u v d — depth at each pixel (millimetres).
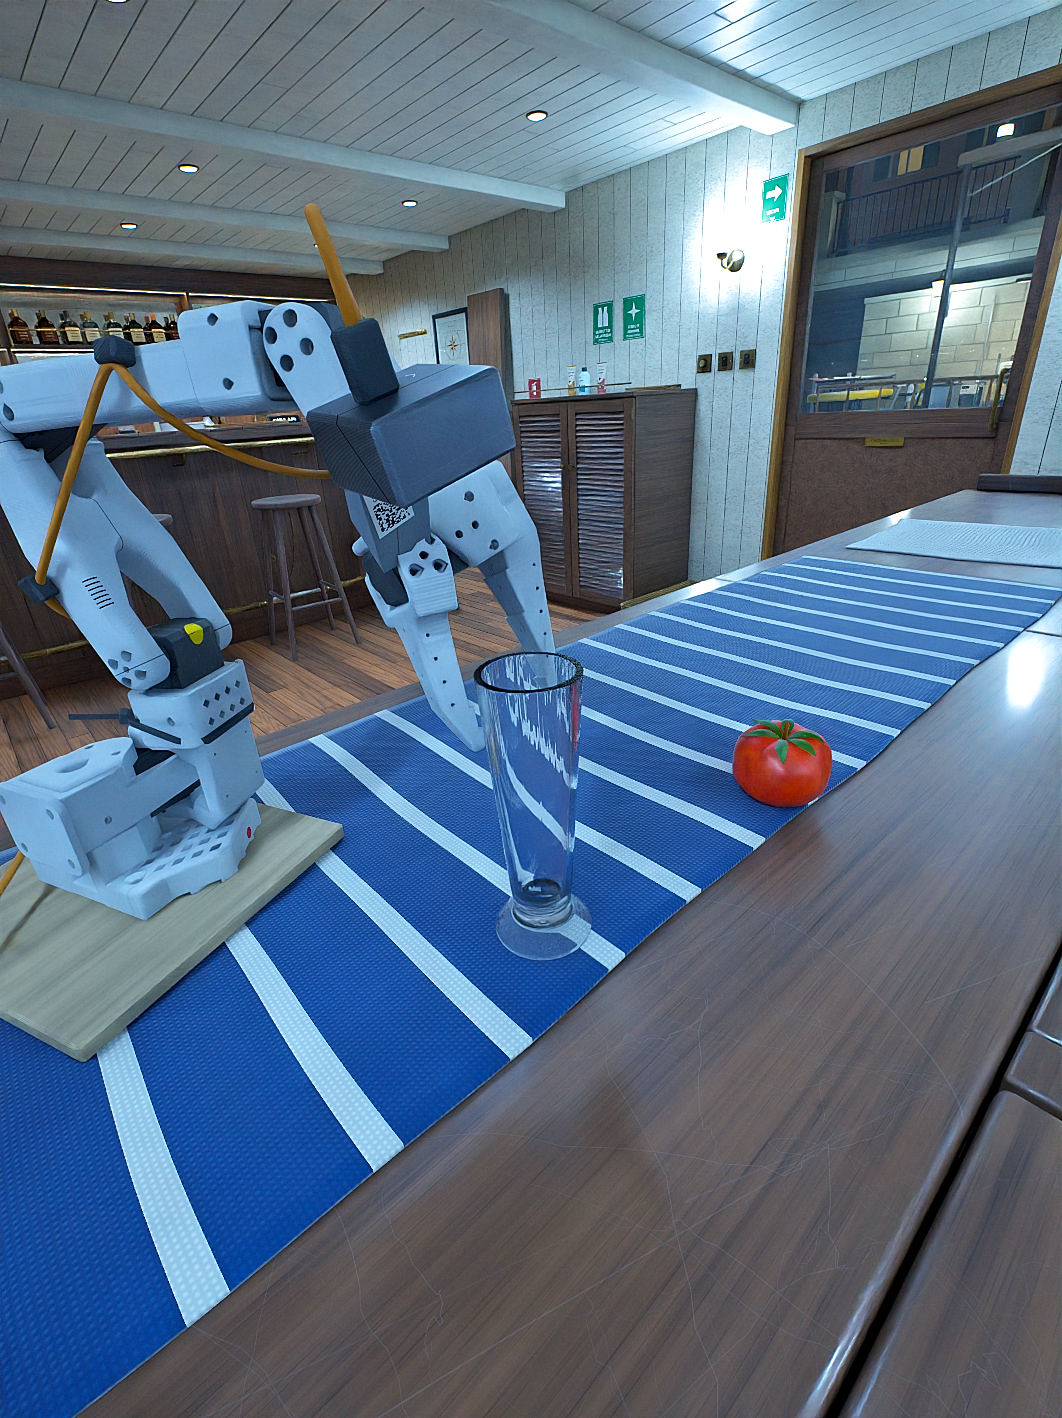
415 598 244
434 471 174
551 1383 171
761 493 3261
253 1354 180
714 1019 267
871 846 361
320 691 2922
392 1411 168
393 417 162
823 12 1994
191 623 328
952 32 2156
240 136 2525
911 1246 200
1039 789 402
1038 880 330
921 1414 162
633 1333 179
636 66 2098
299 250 4436
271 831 384
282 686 3002
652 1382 170
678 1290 187
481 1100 242
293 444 3551
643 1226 202
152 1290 191
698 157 2978
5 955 305
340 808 423
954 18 2073
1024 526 1094
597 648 664
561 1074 249
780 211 2795
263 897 337
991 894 323
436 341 4710
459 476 180
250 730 363
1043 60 2095
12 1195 219
